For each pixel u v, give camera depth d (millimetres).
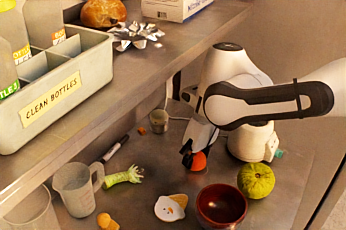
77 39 443
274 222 724
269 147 846
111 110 400
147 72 470
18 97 299
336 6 732
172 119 1059
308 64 863
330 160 984
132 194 797
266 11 850
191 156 804
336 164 978
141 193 801
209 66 662
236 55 631
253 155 860
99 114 383
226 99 557
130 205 768
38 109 331
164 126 985
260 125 909
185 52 533
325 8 751
